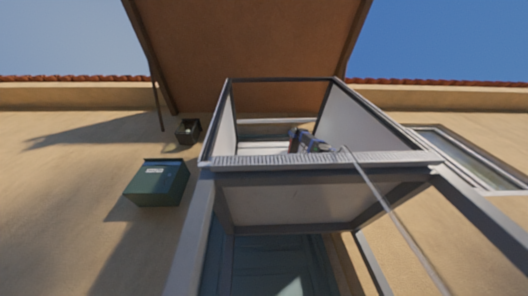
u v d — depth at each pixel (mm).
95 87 1979
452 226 1018
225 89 954
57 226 966
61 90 1990
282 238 1128
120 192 1157
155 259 850
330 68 1728
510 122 2108
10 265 812
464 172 1476
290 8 1346
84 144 1561
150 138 1654
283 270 994
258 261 1016
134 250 879
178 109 2049
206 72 1718
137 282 776
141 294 743
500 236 346
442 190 455
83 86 1975
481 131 1911
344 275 836
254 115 2072
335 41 1539
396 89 2134
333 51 1604
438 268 844
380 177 468
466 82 2341
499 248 348
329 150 557
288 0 1308
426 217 1061
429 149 527
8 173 1268
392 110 2281
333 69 1737
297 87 1879
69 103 2127
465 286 788
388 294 675
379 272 733
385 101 2268
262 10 1351
